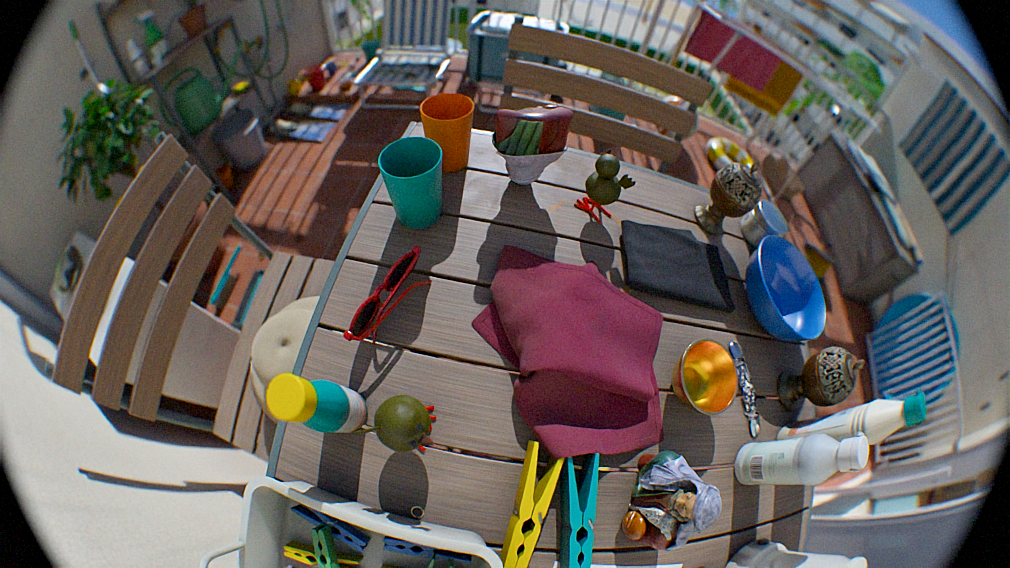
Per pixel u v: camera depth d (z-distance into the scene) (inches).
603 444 9.96
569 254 14.21
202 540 8.36
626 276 13.74
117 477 6.67
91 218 19.51
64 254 10.85
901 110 32.14
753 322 13.53
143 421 16.89
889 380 37.72
